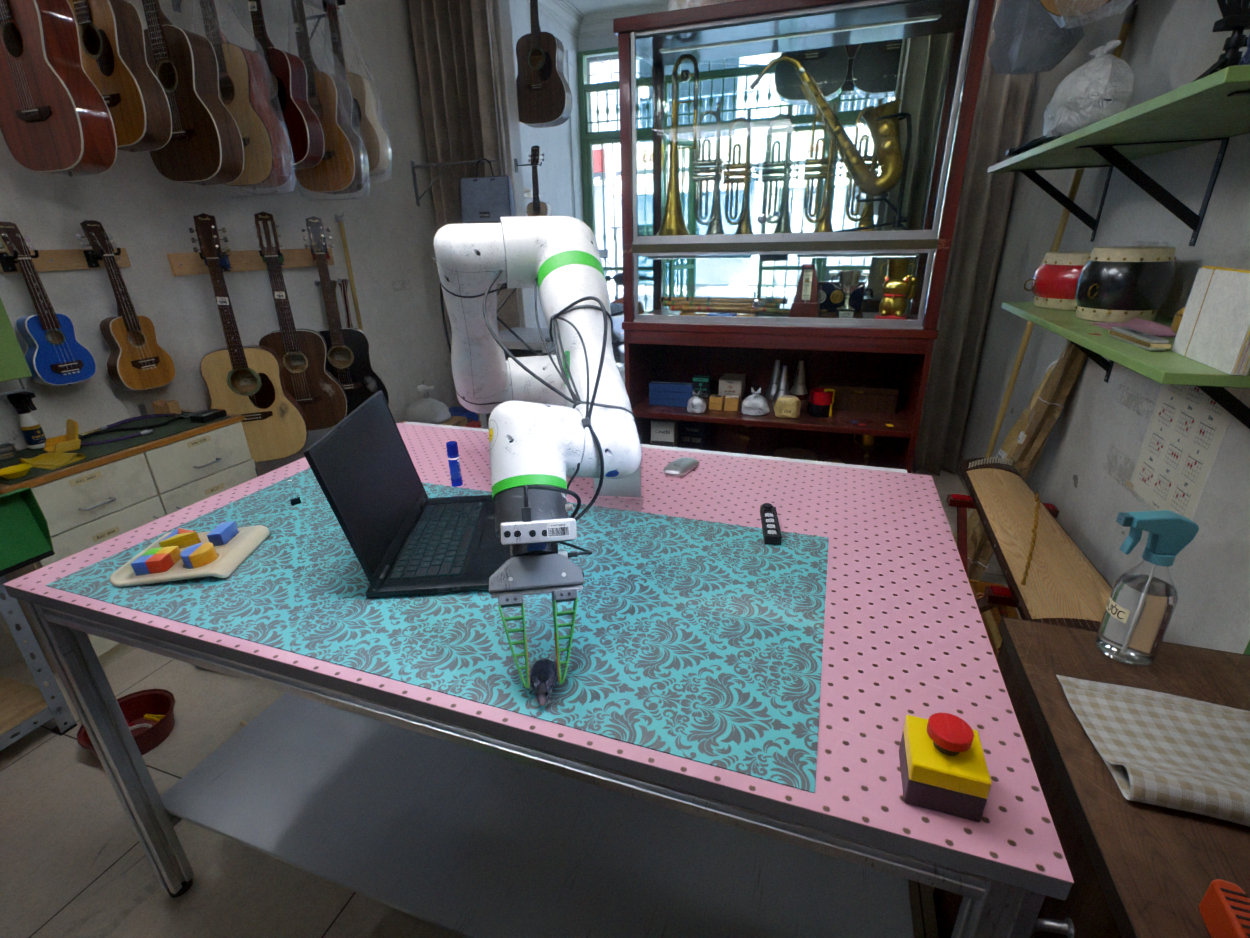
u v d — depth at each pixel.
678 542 1.088
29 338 1.942
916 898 1.278
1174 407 1.420
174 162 2.170
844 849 0.600
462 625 0.869
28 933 1.252
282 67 2.380
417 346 3.949
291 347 2.735
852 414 2.359
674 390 2.502
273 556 1.072
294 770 1.344
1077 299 1.481
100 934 1.247
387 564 0.987
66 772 1.634
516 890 1.086
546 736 0.676
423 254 3.910
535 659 0.795
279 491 1.352
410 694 0.741
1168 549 0.815
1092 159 1.711
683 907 1.053
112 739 1.146
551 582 0.758
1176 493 1.376
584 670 0.773
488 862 1.136
